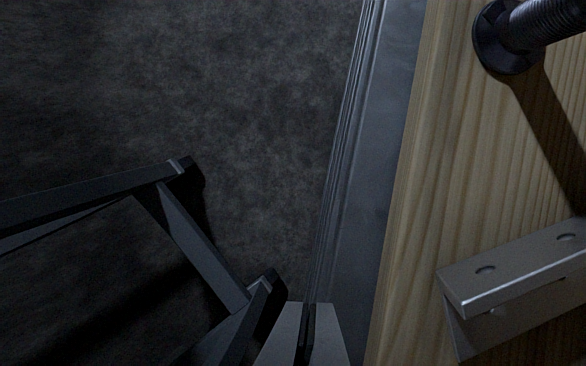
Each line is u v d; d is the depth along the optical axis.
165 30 0.959
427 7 0.233
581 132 0.228
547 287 0.202
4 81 0.885
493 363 0.196
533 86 0.221
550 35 0.167
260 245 0.976
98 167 0.899
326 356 0.122
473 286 0.166
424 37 0.223
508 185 0.209
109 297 0.891
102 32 0.925
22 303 0.869
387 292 0.186
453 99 0.204
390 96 0.271
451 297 0.167
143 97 0.931
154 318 0.906
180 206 0.780
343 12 1.108
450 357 0.189
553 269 0.169
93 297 0.886
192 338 0.921
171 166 0.853
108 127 0.909
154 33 0.952
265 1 1.043
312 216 1.024
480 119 0.208
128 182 0.689
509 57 0.206
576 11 0.146
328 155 1.054
